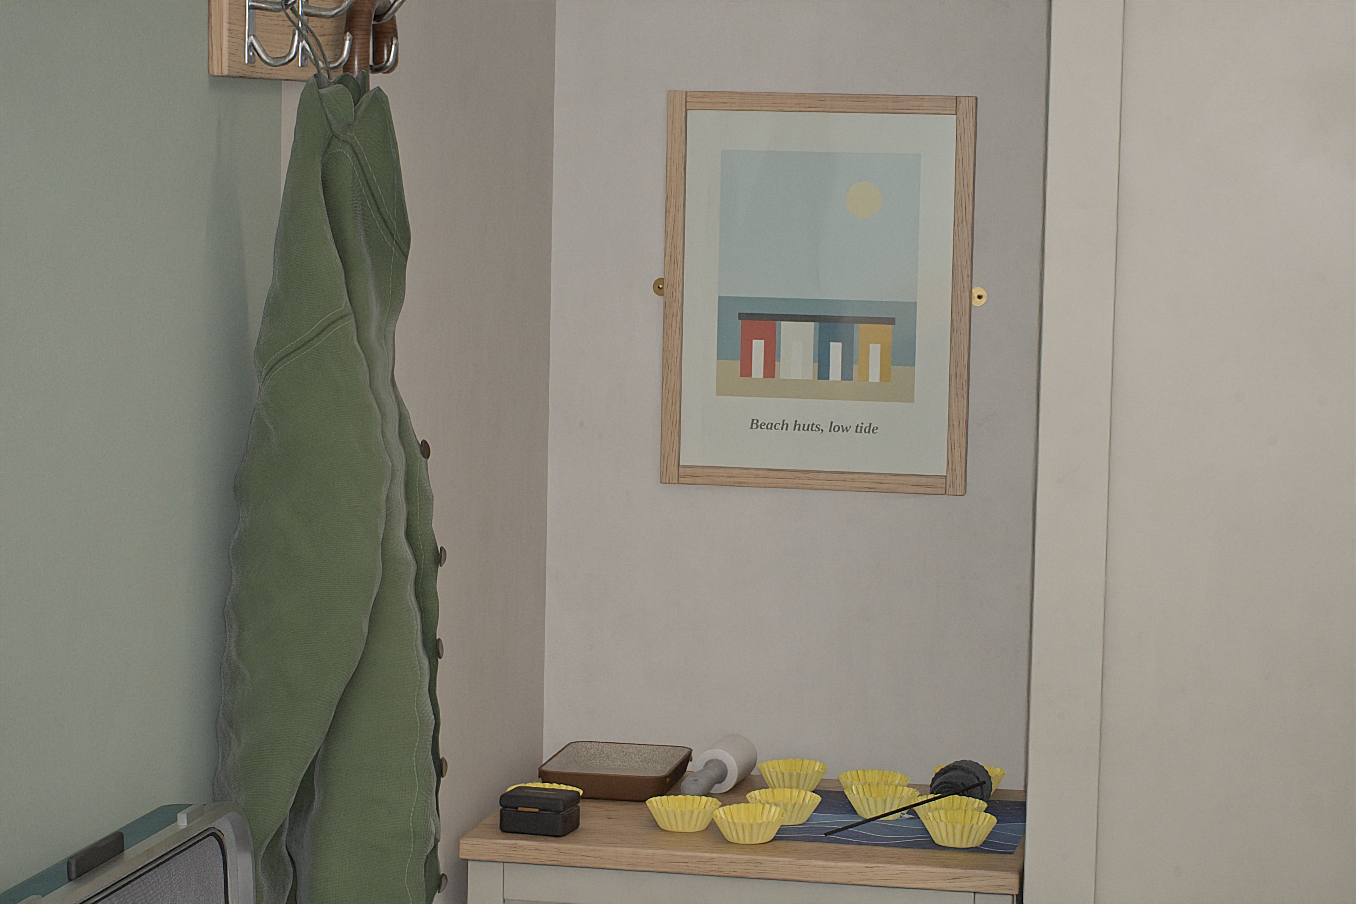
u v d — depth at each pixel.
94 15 2.542
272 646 2.786
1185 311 3.266
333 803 2.800
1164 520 3.288
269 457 2.798
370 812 2.802
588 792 3.822
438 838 2.901
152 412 2.700
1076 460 3.292
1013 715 3.951
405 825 2.807
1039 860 3.335
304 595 2.777
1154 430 3.282
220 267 2.847
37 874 2.432
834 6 3.918
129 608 2.666
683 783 3.767
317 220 2.793
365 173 2.817
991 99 3.891
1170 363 3.273
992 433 3.926
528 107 3.872
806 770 3.930
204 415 2.822
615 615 4.035
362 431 2.783
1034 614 3.314
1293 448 3.257
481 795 3.785
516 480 3.886
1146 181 3.262
